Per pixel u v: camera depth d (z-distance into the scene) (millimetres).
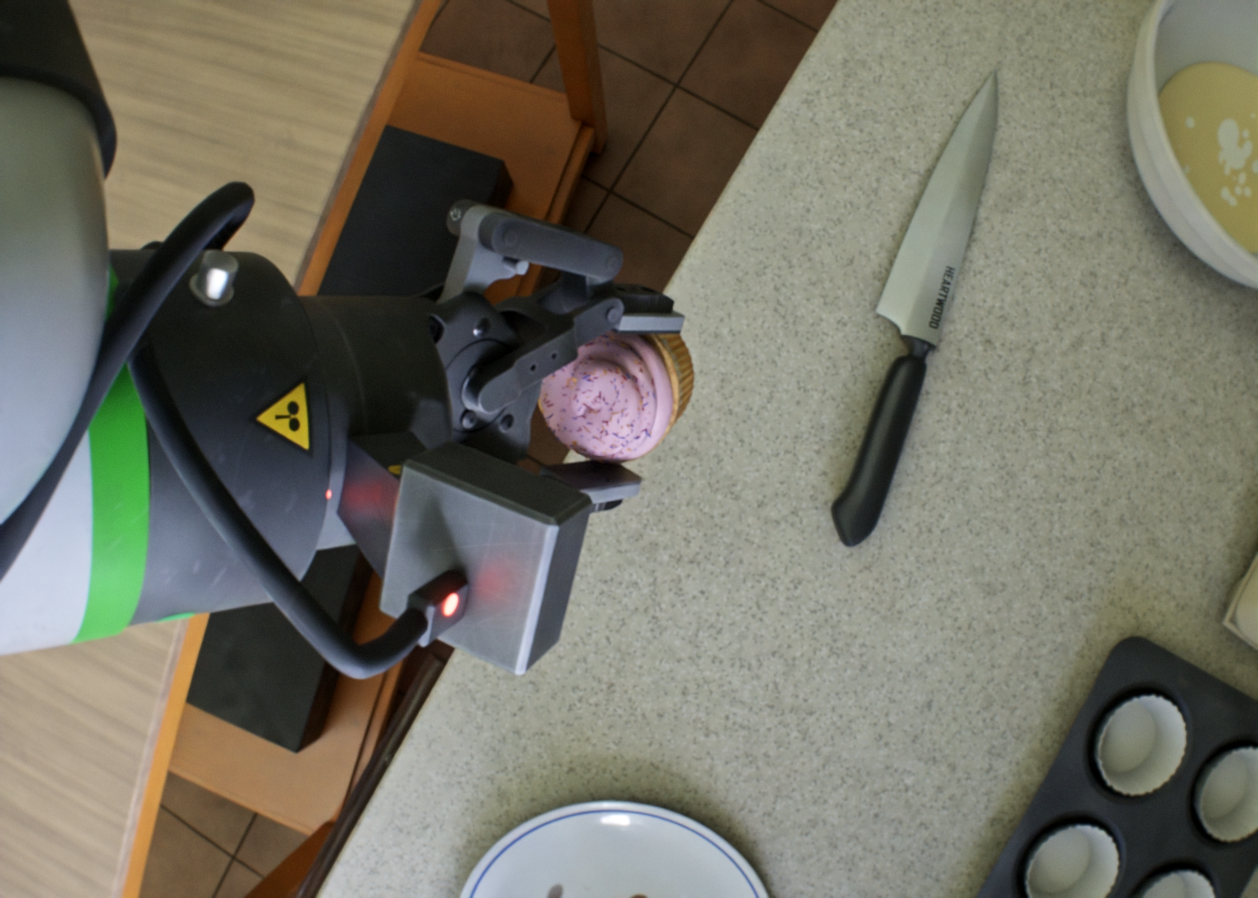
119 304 171
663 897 602
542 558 235
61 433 104
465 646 248
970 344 637
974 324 638
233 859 1483
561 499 245
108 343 166
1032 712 617
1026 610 623
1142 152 570
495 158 1319
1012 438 632
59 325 95
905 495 629
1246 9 597
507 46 1592
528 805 613
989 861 609
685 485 629
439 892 607
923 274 632
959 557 626
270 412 242
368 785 804
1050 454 631
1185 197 532
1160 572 625
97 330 109
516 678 619
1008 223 643
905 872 609
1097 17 657
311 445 250
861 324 638
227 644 1266
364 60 623
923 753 616
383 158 1320
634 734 617
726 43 1593
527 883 600
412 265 1307
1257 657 620
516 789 614
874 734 617
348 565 1276
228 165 617
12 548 151
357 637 1368
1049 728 616
